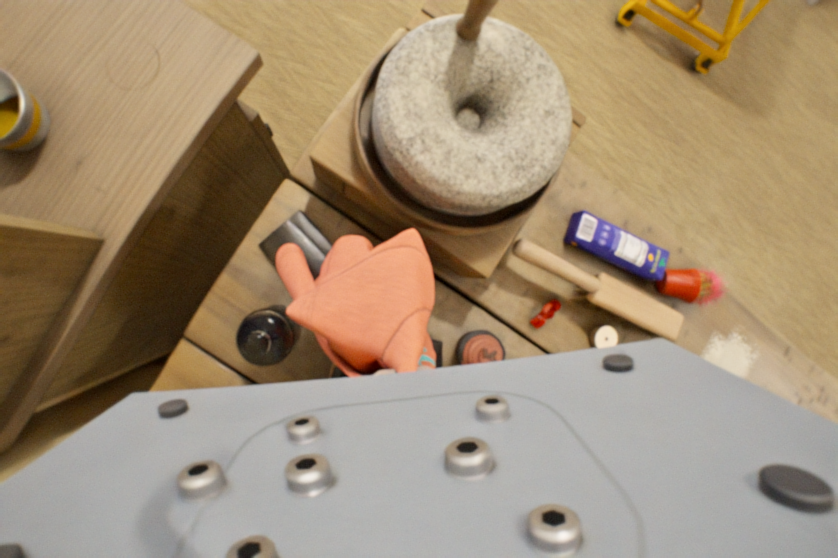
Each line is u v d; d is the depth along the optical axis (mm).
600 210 619
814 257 1610
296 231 541
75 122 449
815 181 1610
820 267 1615
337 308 205
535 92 395
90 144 452
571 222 601
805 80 1602
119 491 53
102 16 451
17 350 409
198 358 539
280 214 554
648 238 632
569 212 612
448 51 382
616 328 624
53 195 446
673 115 1501
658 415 59
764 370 670
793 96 1593
